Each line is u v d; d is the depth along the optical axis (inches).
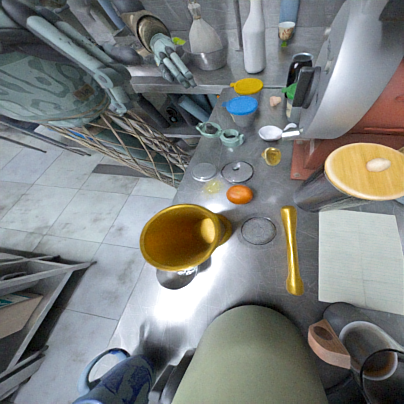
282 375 5.45
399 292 9.49
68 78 11.77
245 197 11.09
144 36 9.54
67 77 11.69
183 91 22.14
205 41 18.96
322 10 24.11
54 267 36.42
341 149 6.31
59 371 32.71
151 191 50.94
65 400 30.74
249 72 20.88
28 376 31.60
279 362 5.84
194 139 44.91
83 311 37.23
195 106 29.40
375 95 4.89
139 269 40.59
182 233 10.04
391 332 8.72
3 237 47.08
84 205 50.22
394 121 6.14
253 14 15.69
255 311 8.60
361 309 9.25
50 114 13.41
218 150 15.47
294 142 14.65
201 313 9.67
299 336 7.94
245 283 10.23
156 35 9.34
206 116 32.17
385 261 10.26
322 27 25.90
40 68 10.34
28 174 57.66
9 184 56.12
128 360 8.00
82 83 12.74
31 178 56.70
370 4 3.76
